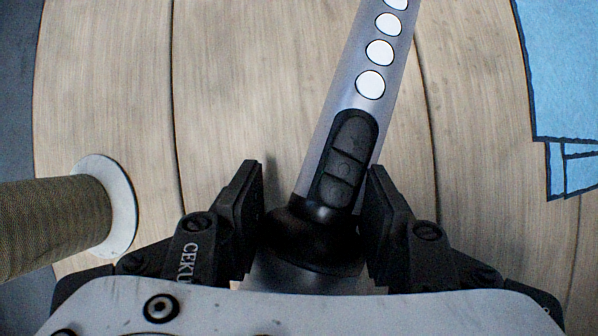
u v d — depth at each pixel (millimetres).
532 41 131
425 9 135
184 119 141
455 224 143
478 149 140
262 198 114
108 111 141
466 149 140
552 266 144
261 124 140
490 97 138
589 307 147
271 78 139
